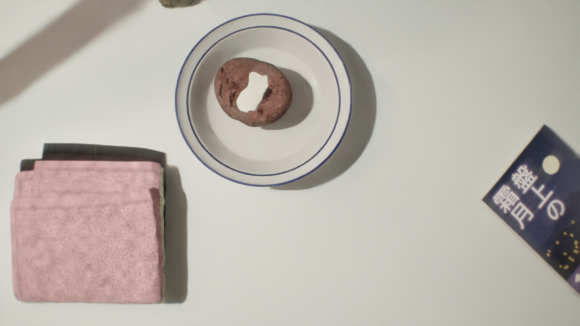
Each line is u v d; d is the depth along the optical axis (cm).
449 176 78.6
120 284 73.5
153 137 79.5
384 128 79.2
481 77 79.6
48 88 80.3
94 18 80.9
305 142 77.9
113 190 74.8
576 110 79.1
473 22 80.2
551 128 78.9
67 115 79.9
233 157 77.0
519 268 77.6
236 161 76.5
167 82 80.1
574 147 78.7
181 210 78.8
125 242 73.7
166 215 78.7
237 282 78.0
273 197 78.7
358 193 78.6
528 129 79.0
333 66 75.6
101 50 80.5
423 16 80.3
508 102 79.3
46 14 81.1
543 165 77.1
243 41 77.6
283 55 78.9
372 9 80.5
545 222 76.5
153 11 80.9
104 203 74.1
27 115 80.0
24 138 79.8
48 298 74.6
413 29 80.2
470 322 77.1
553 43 79.8
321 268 78.0
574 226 76.4
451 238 78.0
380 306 77.5
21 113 80.1
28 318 77.9
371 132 79.2
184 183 79.0
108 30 80.8
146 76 80.2
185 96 75.5
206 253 78.3
